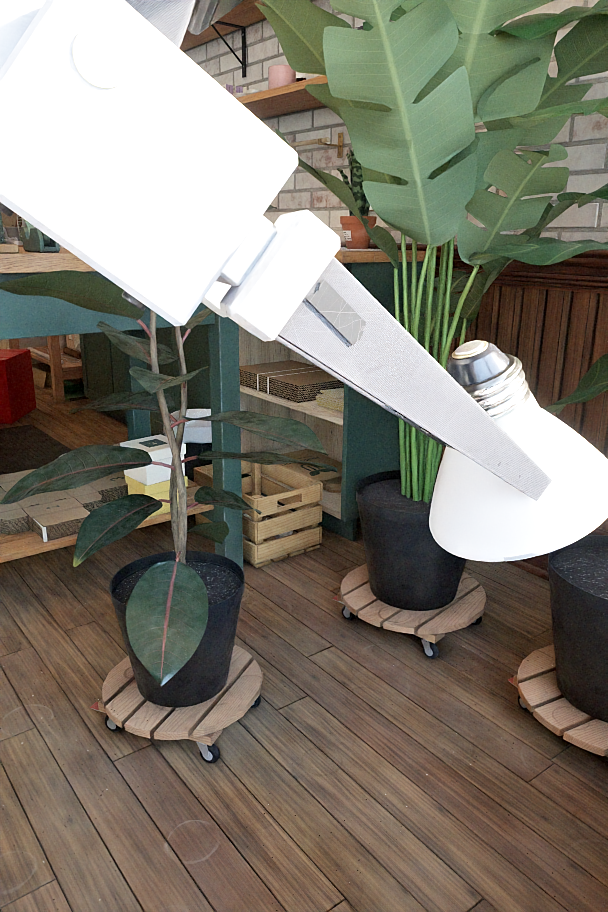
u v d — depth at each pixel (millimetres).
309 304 159
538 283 1895
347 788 1254
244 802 1220
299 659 1632
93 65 136
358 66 1170
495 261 1651
